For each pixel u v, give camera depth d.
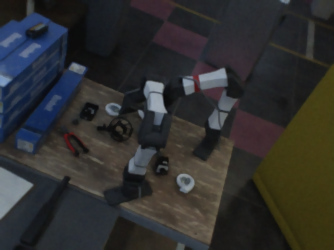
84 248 1.433
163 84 1.503
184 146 1.952
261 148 3.358
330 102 2.396
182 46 4.170
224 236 2.630
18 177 1.560
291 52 4.719
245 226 2.735
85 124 1.874
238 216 2.779
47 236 1.429
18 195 1.506
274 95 3.984
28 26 1.772
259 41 3.734
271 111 3.777
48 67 1.800
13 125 1.699
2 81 1.489
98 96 2.038
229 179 3.003
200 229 1.636
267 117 3.692
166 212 1.648
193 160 1.902
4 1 3.504
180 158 1.887
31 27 1.725
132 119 1.987
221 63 4.026
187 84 1.688
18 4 3.533
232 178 3.019
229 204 2.832
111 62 3.634
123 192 1.628
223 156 1.978
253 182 3.051
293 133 2.662
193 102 3.551
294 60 4.603
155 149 1.409
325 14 5.606
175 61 3.936
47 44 1.720
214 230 2.641
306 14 5.616
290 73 4.373
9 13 3.402
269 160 2.875
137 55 3.827
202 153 1.936
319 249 2.487
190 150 1.944
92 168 1.703
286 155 2.721
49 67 1.812
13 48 1.639
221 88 3.824
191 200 1.728
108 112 1.960
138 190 1.673
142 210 1.623
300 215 2.617
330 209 2.405
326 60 4.804
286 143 2.720
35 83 1.734
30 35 1.731
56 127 1.812
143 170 1.535
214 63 4.062
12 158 1.632
